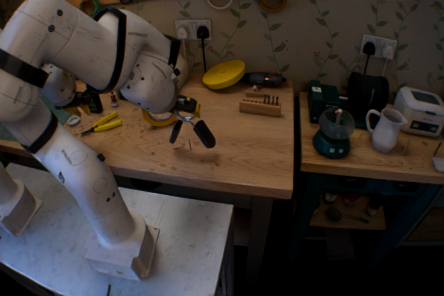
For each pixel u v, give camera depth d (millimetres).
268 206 767
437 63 870
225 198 786
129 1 940
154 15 1016
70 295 477
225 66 1020
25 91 247
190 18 1003
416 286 1082
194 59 1123
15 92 235
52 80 507
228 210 652
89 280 509
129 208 570
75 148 407
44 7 232
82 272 522
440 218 1056
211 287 508
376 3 804
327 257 1263
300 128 910
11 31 219
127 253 488
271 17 942
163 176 704
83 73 327
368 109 872
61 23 255
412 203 885
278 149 750
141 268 517
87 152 404
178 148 766
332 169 776
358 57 963
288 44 999
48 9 236
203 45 1049
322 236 1337
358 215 1248
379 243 1127
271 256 1329
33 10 225
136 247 499
